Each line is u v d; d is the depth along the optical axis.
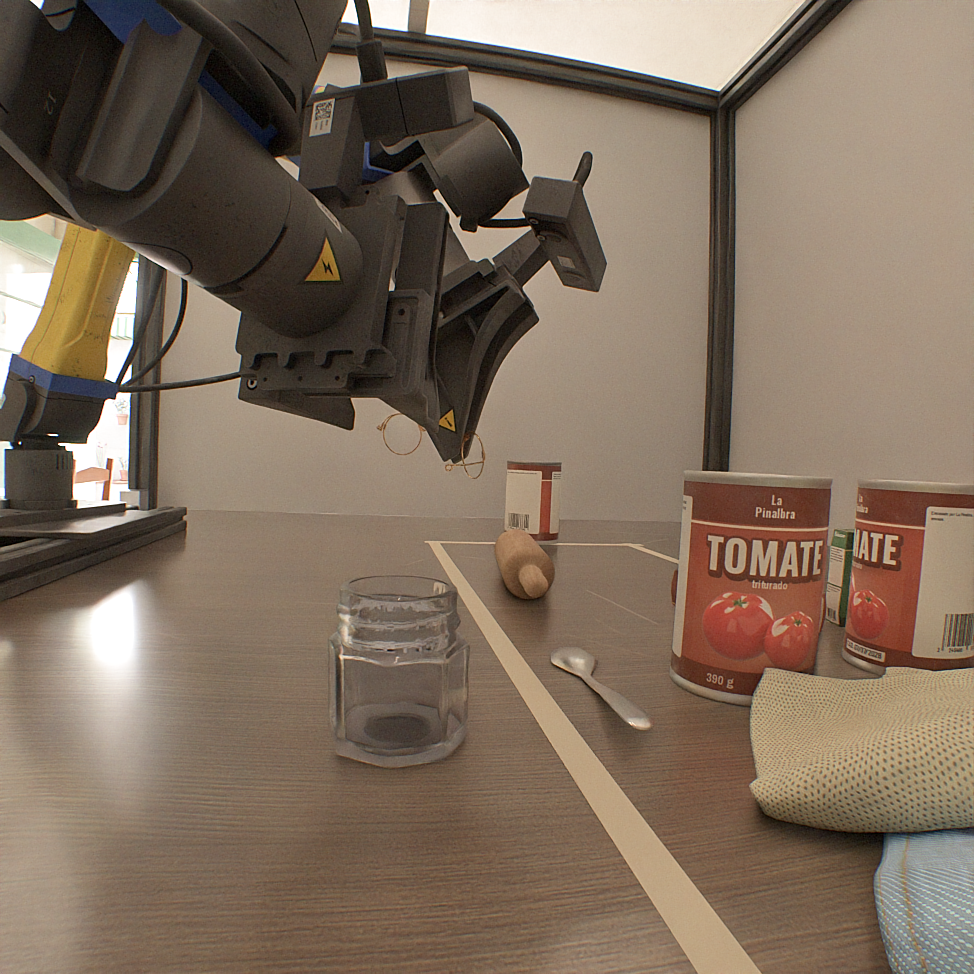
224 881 0.140
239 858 0.149
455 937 0.128
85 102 0.179
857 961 0.122
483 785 0.199
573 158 1.135
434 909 0.137
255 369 0.273
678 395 1.210
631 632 0.400
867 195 0.821
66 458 0.541
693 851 0.163
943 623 0.297
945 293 0.697
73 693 0.241
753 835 0.171
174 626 0.352
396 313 0.271
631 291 1.176
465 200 0.409
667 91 1.126
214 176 0.171
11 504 0.515
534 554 0.481
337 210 0.268
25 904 0.126
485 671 0.315
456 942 0.126
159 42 0.162
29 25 0.142
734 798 0.193
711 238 1.195
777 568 0.270
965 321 0.670
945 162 0.692
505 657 0.339
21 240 2.661
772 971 0.119
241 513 1.012
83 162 0.158
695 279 1.204
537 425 1.153
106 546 0.541
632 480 1.200
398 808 0.182
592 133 1.140
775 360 1.053
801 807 0.167
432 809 0.182
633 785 0.202
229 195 0.179
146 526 0.634
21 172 0.176
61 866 0.139
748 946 0.126
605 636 0.389
